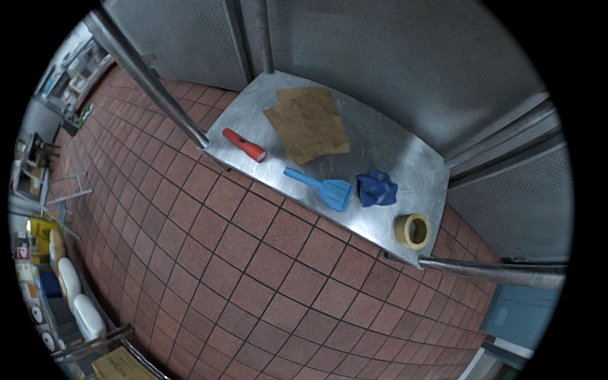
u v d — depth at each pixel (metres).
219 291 0.647
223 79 0.703
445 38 0.143
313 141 0.483
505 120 0.172
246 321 0.626
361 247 0.672
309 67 0.503
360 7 0.196
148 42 0.428
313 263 0.665
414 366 0.547
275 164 0.475
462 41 0.113
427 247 0.434
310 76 0.547
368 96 0.505
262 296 0.645
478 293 0.600
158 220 0.694
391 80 0.385
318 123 0.493
